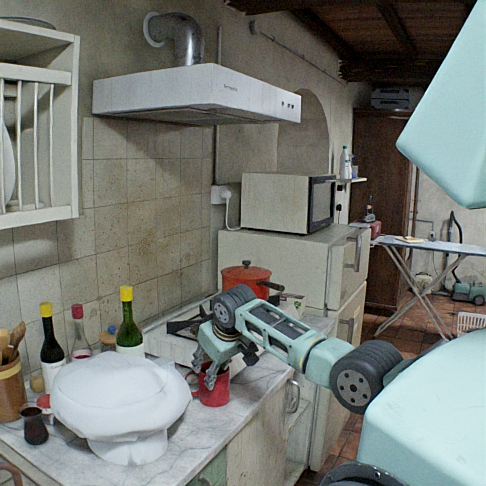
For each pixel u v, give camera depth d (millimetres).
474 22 176
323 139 3304
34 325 1106
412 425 193
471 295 4370
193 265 1800
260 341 756
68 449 825
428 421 195
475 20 175
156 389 762
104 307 1355
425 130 210
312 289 1726
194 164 1716
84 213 1240
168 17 1311
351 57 3237
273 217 1817
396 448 190
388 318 4016
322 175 1869
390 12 2091
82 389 740
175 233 1661
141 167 1438
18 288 1048
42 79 787
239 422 984
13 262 1027
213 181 1878
